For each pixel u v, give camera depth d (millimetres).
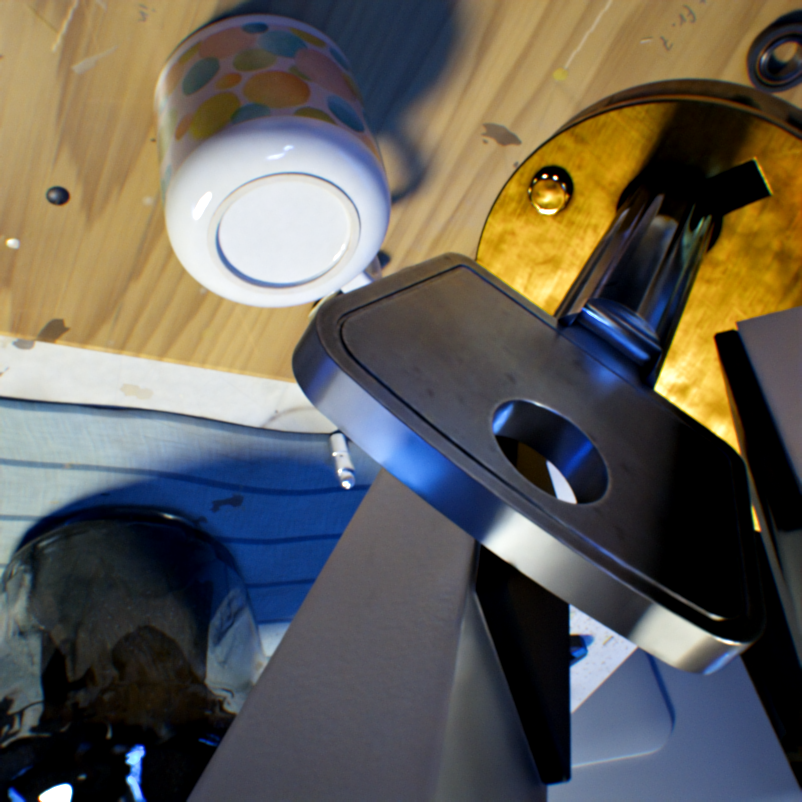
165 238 509
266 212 404
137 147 472
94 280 518
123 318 538
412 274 82
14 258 500
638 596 68
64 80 443
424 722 57
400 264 548
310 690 63
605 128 119
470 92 484
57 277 513
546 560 69
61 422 606
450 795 54
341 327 73
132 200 490
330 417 71
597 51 481
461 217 534
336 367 70
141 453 637
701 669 71
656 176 118
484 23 461
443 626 65
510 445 86
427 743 56
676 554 73
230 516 694
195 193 393
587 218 124
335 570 75
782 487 69
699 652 70
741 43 492
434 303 80
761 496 76
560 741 75
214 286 424
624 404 83
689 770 1112
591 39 476
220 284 422
